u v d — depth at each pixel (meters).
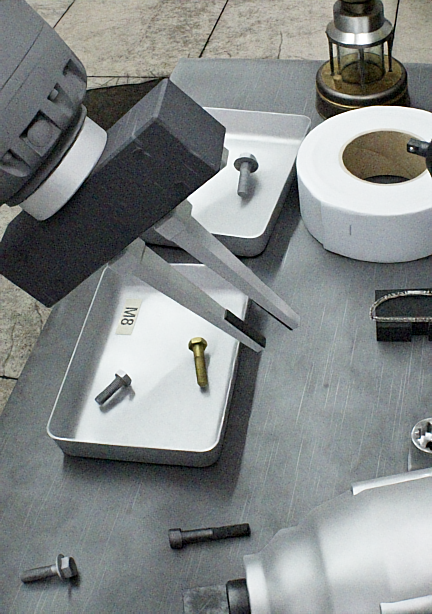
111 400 0.666
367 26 0.838
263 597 0.275
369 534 0.269
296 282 0.737
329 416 0.630
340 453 0.604
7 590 0.552
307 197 0.753
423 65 0.964
